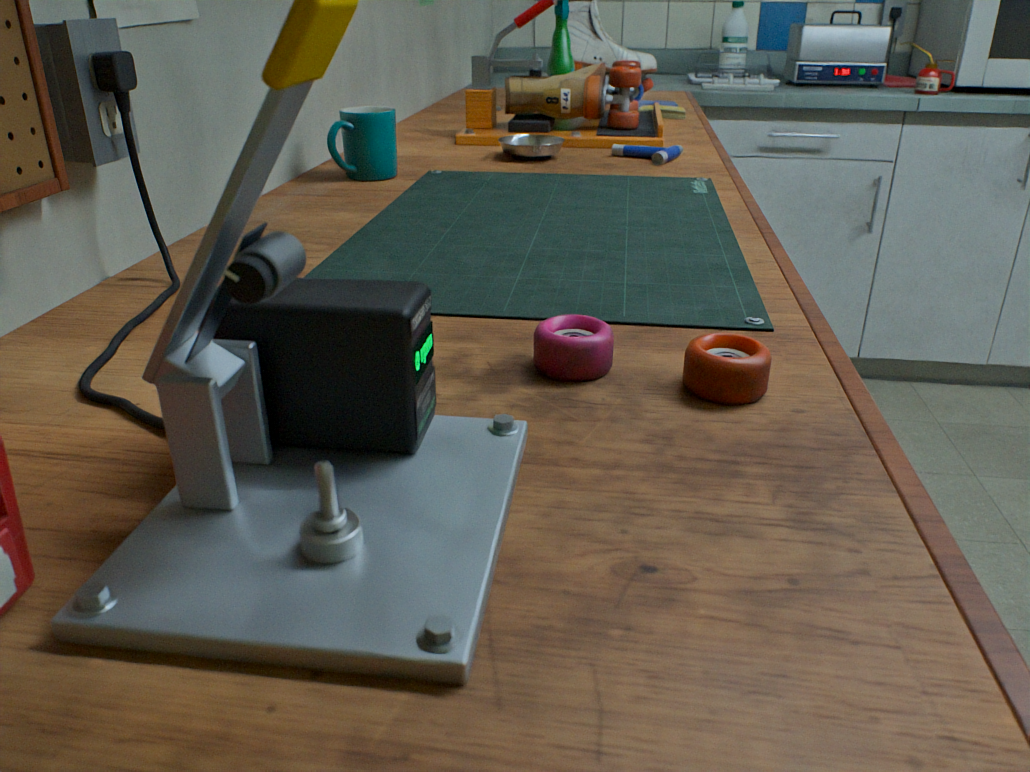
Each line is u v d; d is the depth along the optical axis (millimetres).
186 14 874
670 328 656
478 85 1500
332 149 1125
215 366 395
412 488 421
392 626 329
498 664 326
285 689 314
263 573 358
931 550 395
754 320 657
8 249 645
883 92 2320
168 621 330
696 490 441
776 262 826
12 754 285
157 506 405
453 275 768
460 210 1001
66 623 330
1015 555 1849
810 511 423
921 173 2354
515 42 2852
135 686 314
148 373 384
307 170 1254
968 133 2291
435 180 1163
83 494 436
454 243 868
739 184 1162
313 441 452
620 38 2795
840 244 2471
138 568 361
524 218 965
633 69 1442
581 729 297
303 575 357
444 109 1919
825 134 2304
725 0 2703
